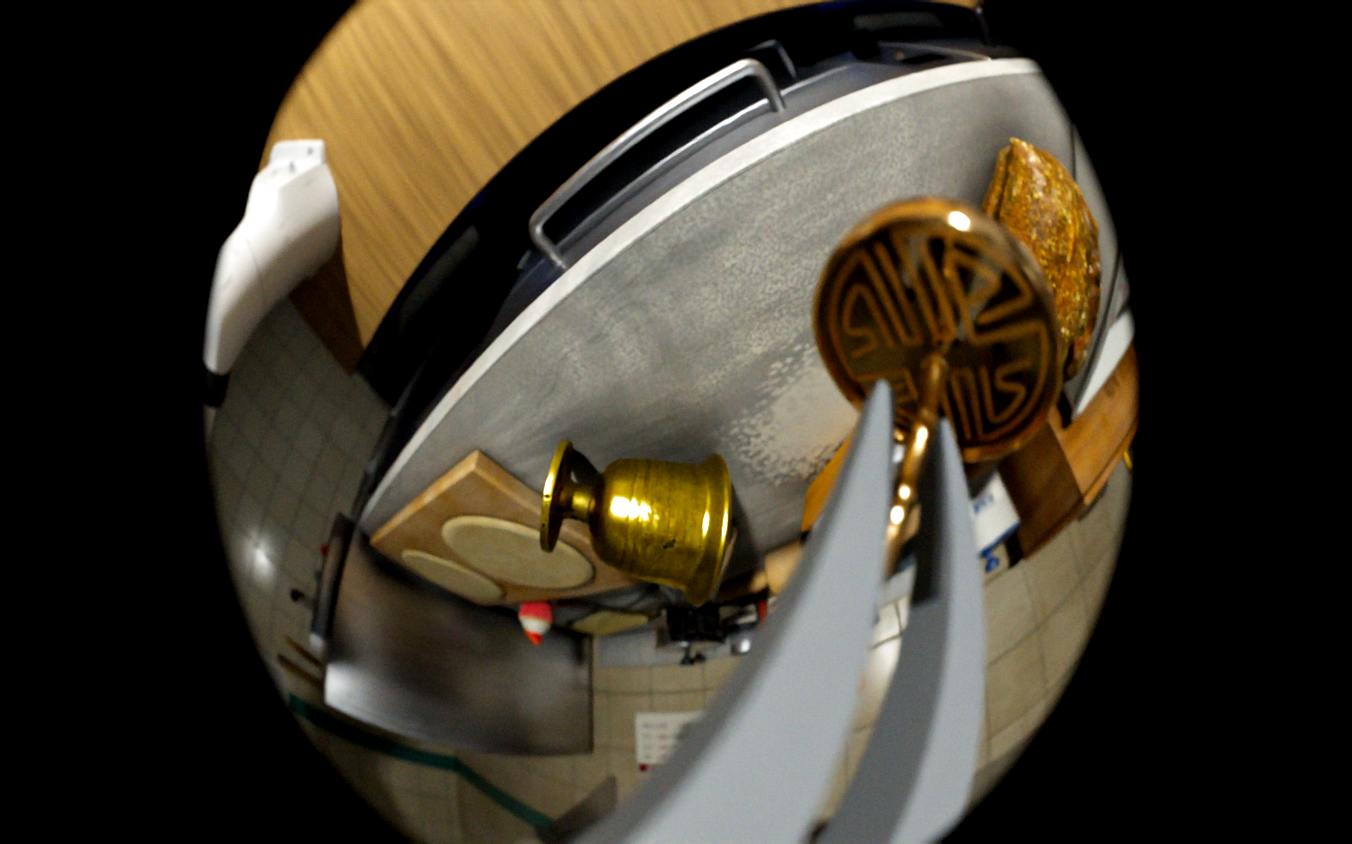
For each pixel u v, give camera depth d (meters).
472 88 0.187
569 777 0.579
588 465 0.252
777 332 0.181
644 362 0.190
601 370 0.192
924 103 0.088
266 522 0.465
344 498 0.895
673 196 0.146
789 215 0.136
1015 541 0.361
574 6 0.155
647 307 0.167
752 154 0.124
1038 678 0.168
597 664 0.776
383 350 1.177
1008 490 0.335
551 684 0.626
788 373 0.201
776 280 0.159
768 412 0.224
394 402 1.295
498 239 0.963
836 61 0.239
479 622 0.555
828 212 0.134
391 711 0.277
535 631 0.487
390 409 1.268
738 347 0.187
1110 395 0.120
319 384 0.893
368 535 0.392
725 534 0.180
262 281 0.116
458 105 0.193
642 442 0.237
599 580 0.388
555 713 0.586
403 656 0.365
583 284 0.156
